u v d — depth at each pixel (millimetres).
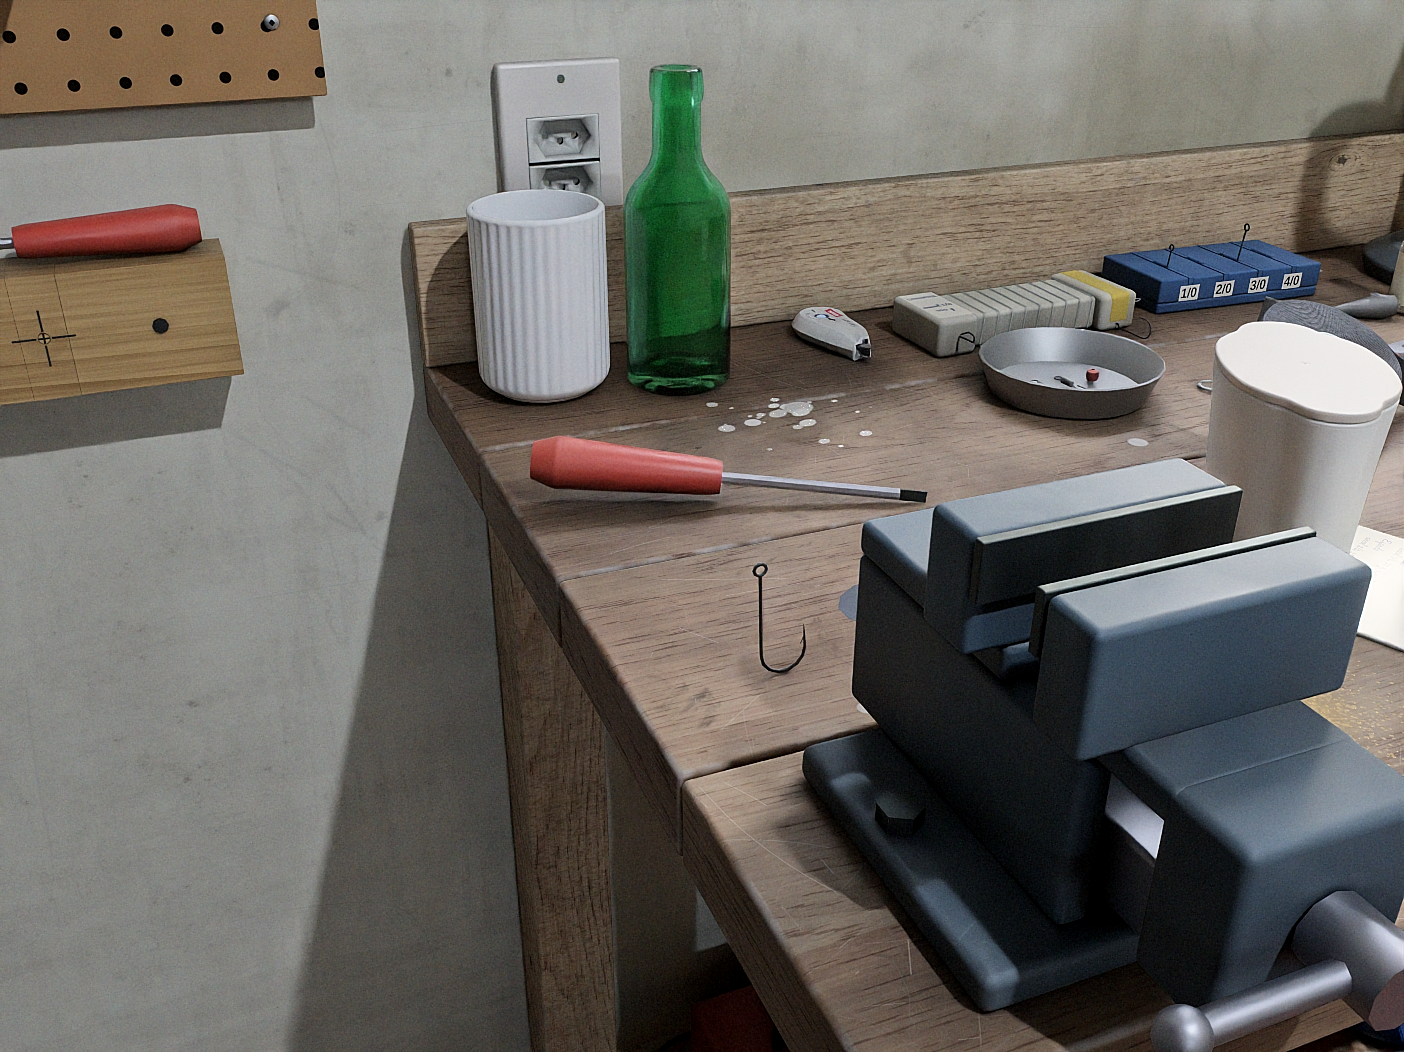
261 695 913
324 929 1021
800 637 553
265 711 920
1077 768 359
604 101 814
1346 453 555
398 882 1029
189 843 942
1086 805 364
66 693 858
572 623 582
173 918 964
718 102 854
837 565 608
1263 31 993
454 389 804
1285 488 577
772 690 518
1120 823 372
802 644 548
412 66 773
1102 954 381
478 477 734
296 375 826
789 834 443
